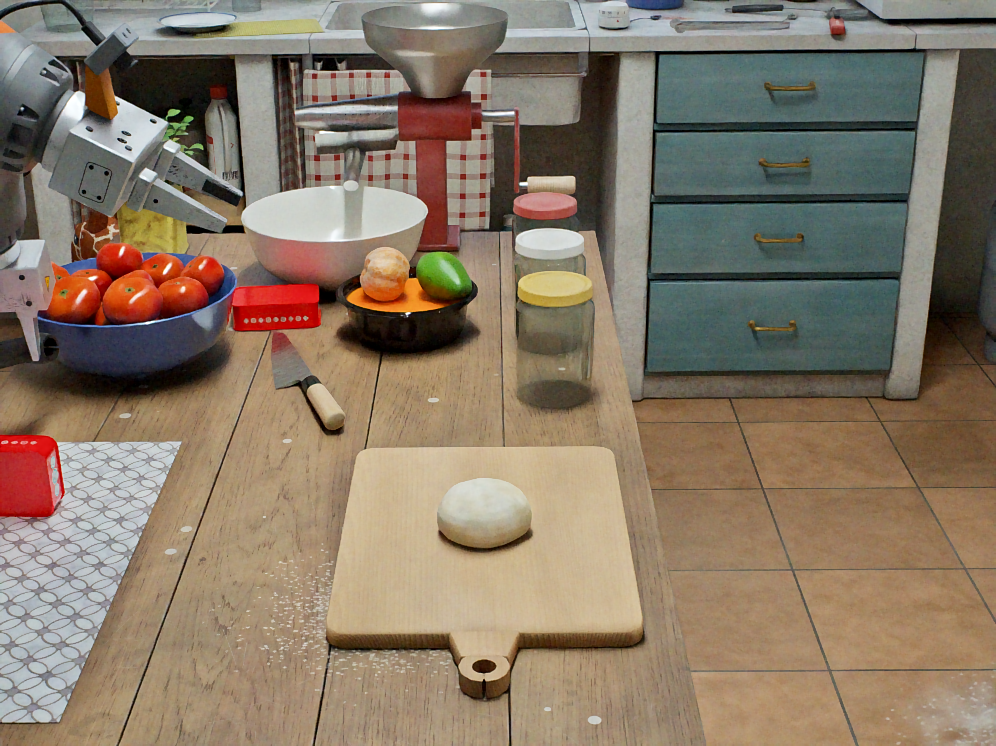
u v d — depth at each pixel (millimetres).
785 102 3190
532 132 3838
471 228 3244
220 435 1609
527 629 1222
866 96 3184
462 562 1323
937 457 3222
